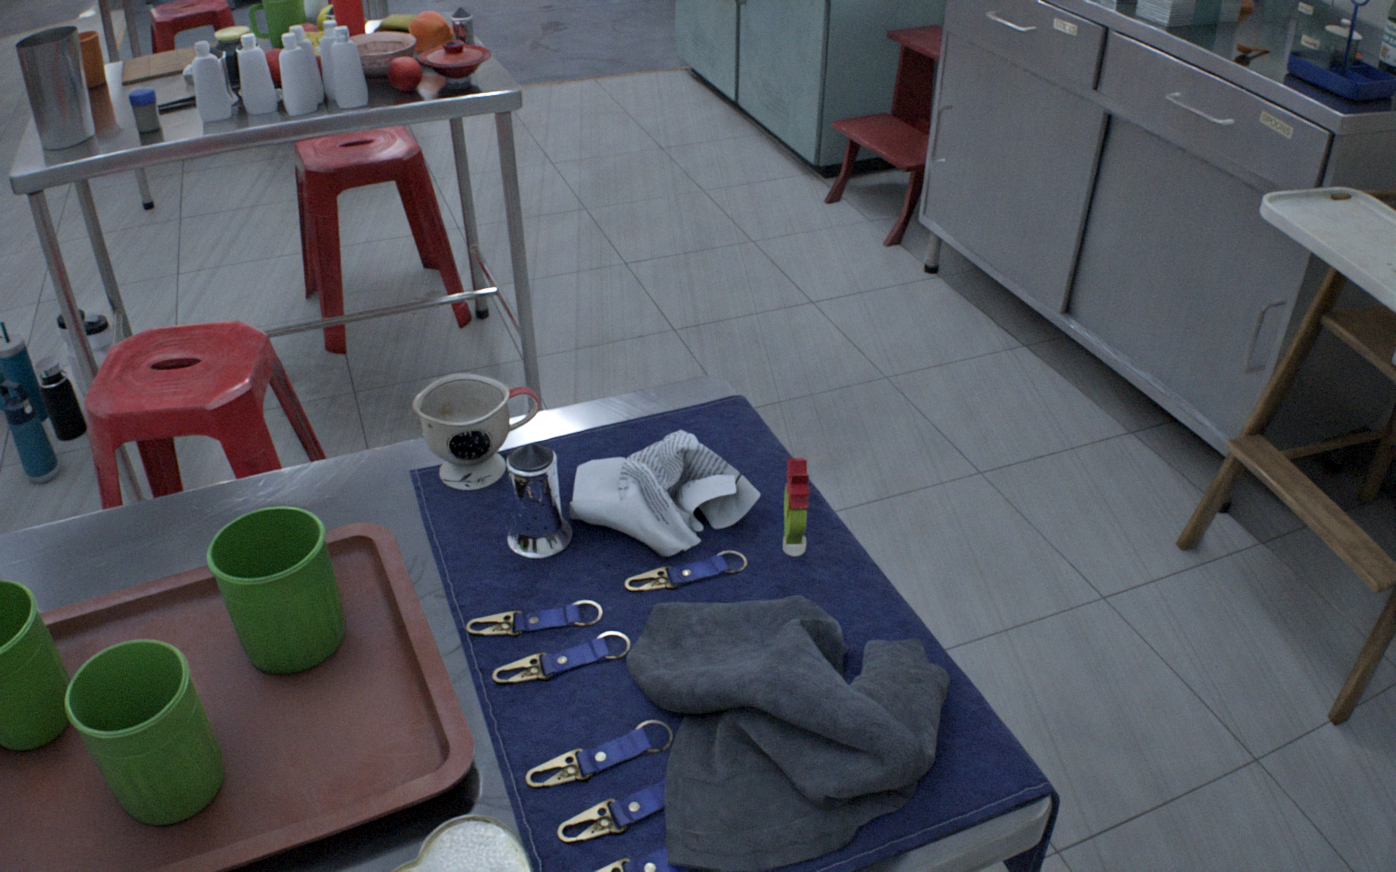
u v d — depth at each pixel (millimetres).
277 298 2837
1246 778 1613
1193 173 2012
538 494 878
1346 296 1873
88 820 687
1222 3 2008
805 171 3581
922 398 2471
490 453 965
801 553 916
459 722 747
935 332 2718
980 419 2403
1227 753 1655
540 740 757
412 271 2969
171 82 1992
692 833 688
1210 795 1590
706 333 2707
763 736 714
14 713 706
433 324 2731
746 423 1074
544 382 2515
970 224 2712
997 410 2432
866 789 673
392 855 686
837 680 712
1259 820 1547
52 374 2225
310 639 793
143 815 681
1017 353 2636
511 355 2612
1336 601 1929
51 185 1678
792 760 696
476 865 650
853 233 3192
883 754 669
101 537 933
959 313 2798
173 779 670
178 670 701
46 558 907
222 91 1784
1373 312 1723
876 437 2344
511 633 835
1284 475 1779
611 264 3015
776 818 696
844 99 3358
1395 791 1566
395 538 937
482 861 652
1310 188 1716
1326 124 1652
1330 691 1751
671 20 5093
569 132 3861
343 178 2428
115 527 944
